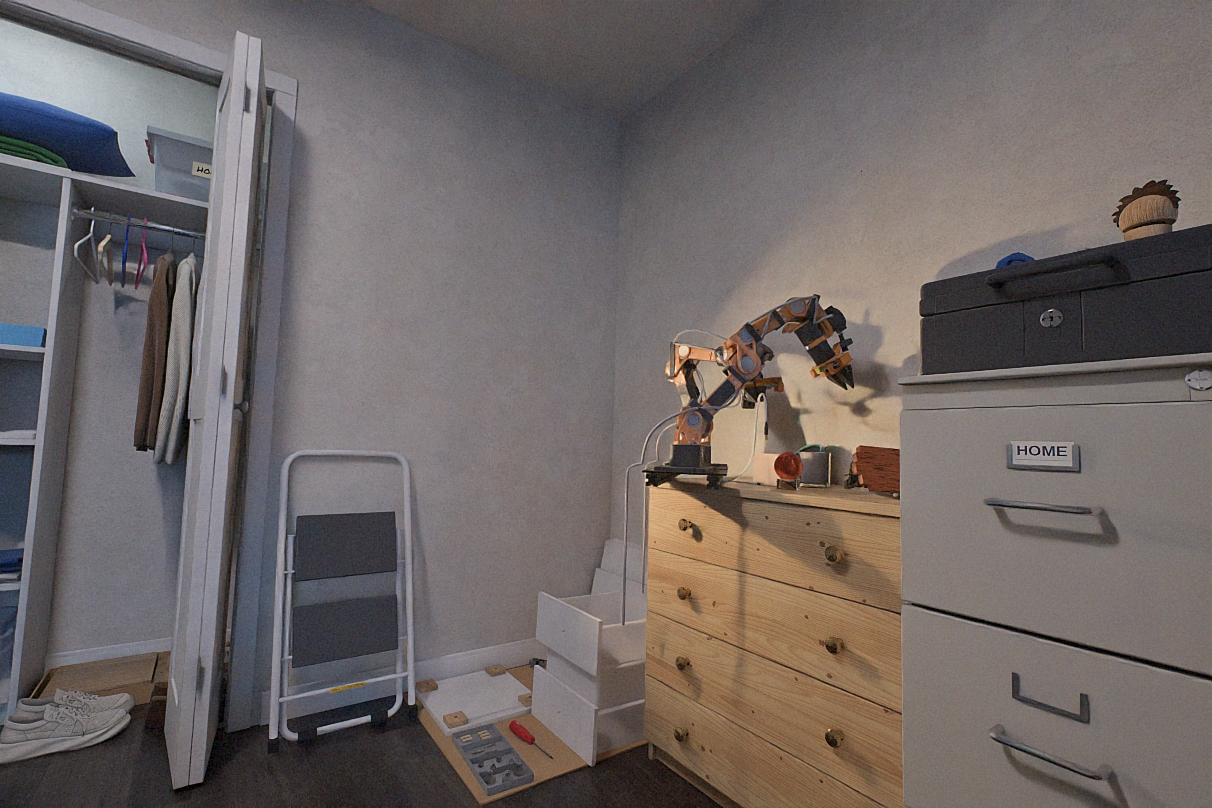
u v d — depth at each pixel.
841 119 1.691
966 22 1.417
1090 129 1.196
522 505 2.266
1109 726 0.659
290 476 1.791
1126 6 1.161
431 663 2.018
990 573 0.768
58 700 1.633
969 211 1.381
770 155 1.906
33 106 1.729
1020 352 0.802
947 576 0.812
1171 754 0.616
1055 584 0.709
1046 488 0.723
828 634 1.144
